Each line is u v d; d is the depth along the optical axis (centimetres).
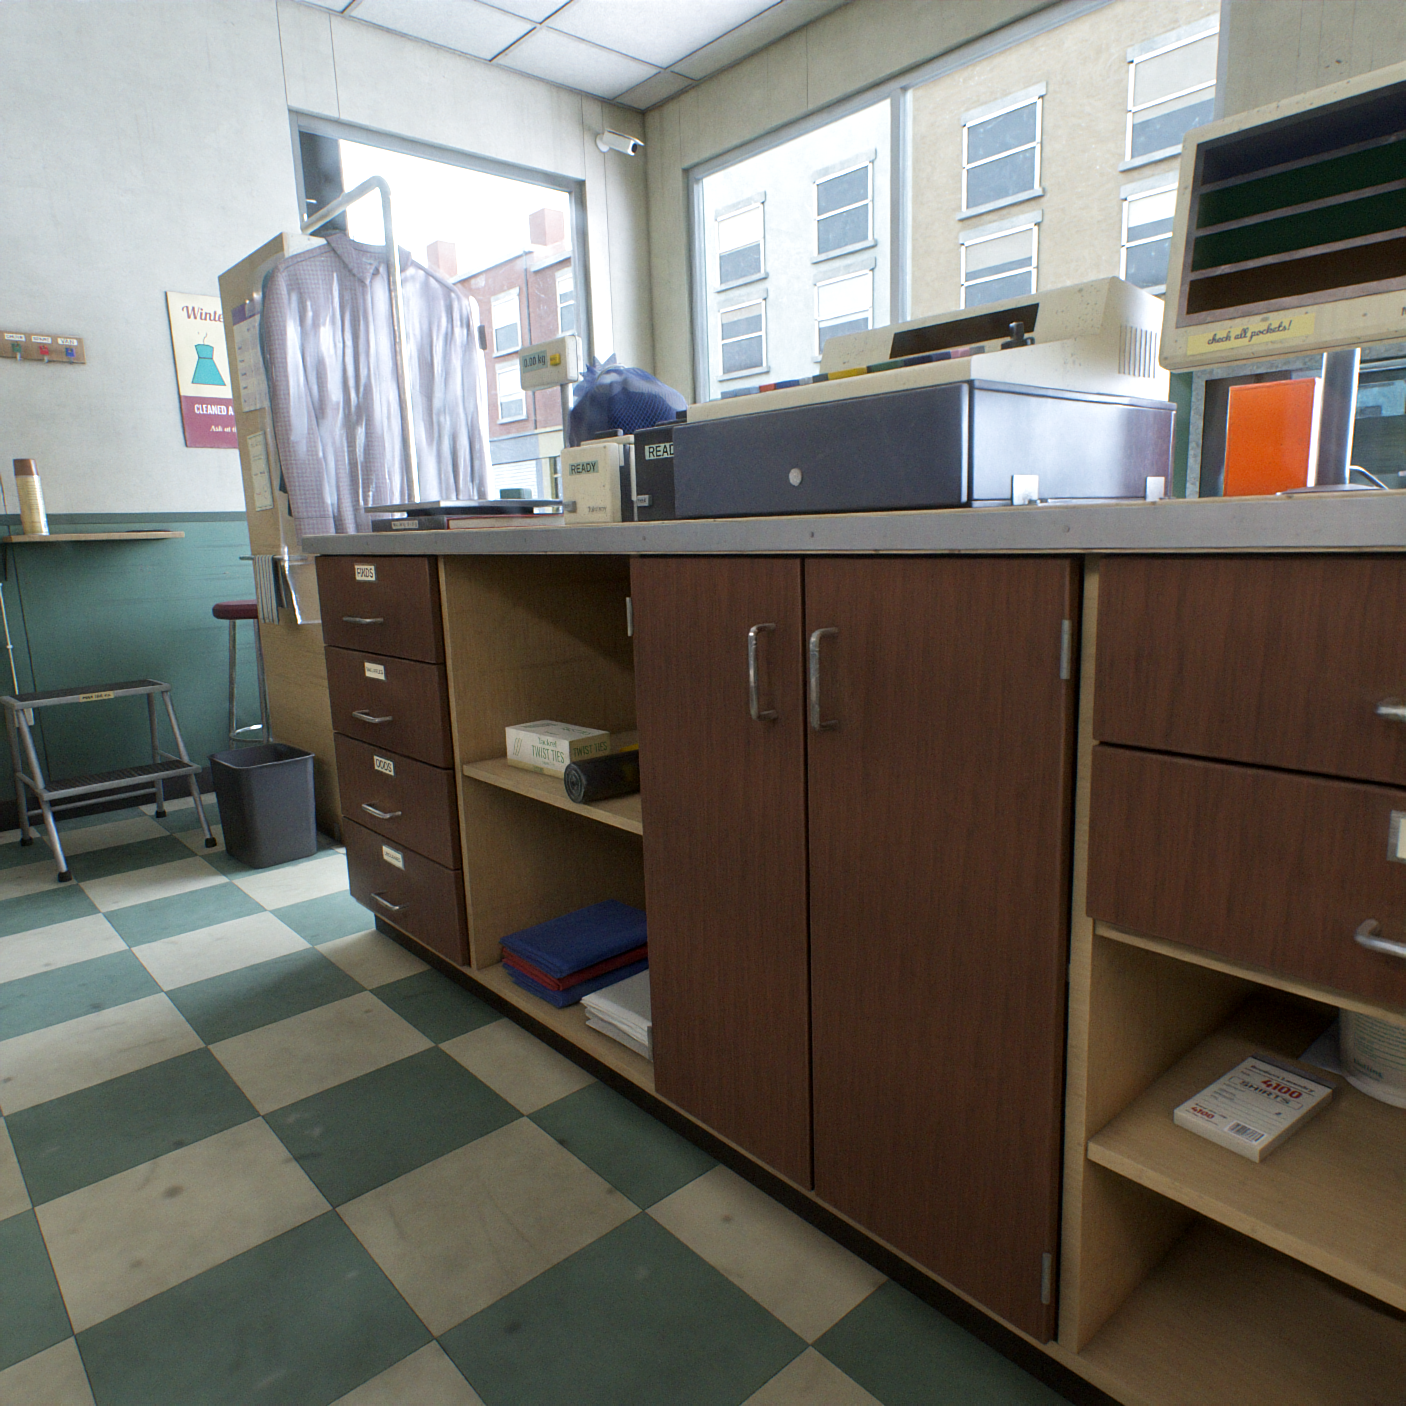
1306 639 70.3
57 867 273.1
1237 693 74.3
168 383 339.5
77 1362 112.2
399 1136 151.6
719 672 118.0
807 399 103.5
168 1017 192.3
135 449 335.2
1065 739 85.7
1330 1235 79.8
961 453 88.4
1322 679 69.9
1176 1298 103.1
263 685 332.8
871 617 99.5
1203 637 75.6
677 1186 137.9
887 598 97.6
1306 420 113.7
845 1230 124.7
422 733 182.8
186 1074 171.5
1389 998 69.8
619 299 458.3
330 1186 140.6
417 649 179.2
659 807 131.0
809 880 112.8
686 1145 146.9
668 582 122.7
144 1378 109.7
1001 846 91.9
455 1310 117.4
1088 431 102.4
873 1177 111.0
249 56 345.0
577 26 375.6
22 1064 176.9
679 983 133.5
